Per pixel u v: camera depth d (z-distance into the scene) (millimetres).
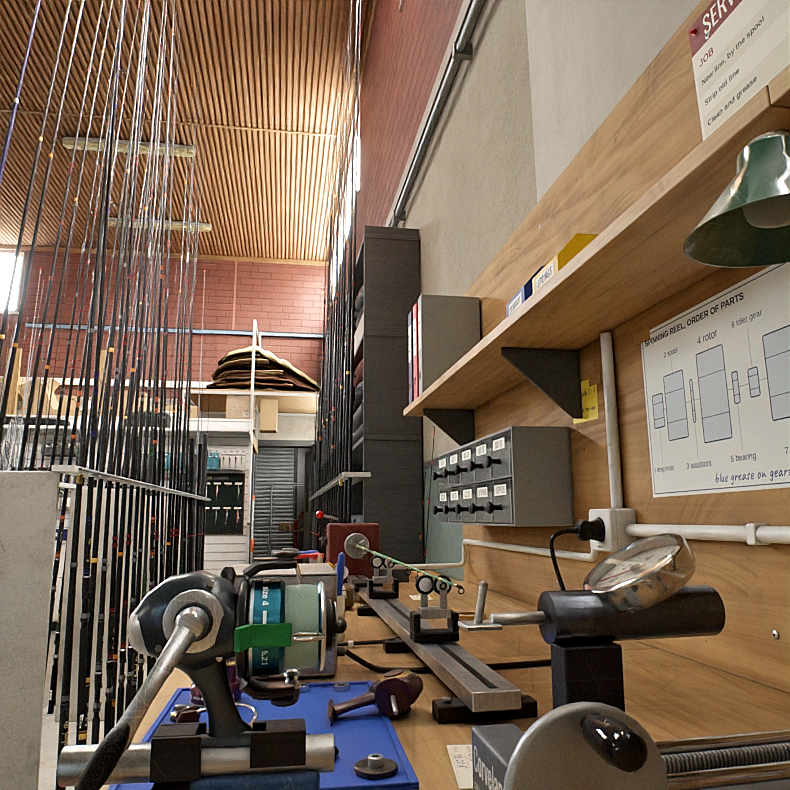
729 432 792
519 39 1638
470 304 1847
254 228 8526
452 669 681
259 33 5032
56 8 4736
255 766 345
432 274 2592
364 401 2673
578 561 1197
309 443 9101
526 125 1577
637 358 1012
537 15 1516
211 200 7759
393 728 578
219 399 7973
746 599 754
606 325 1063
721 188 613
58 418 2940
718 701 662
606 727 279
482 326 1835
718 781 367
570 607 388
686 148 893
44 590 1900
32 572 1903
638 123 1021
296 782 346
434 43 2658
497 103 1808
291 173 7139
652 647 942
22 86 5611
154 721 597
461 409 1890
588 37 1247
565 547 1254
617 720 284
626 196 1056
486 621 396
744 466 764
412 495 2634
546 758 302
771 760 401
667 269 819
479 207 1962
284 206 7938
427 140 2565
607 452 1100
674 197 631
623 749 266
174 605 351
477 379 1480
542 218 1412
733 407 786
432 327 1817
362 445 2842
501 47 1782
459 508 1477
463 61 2188
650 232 711
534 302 959
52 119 6090
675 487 901
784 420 703
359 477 2669
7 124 6134
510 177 1687
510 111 1697
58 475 1967
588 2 1248
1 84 5567
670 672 790
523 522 1200
